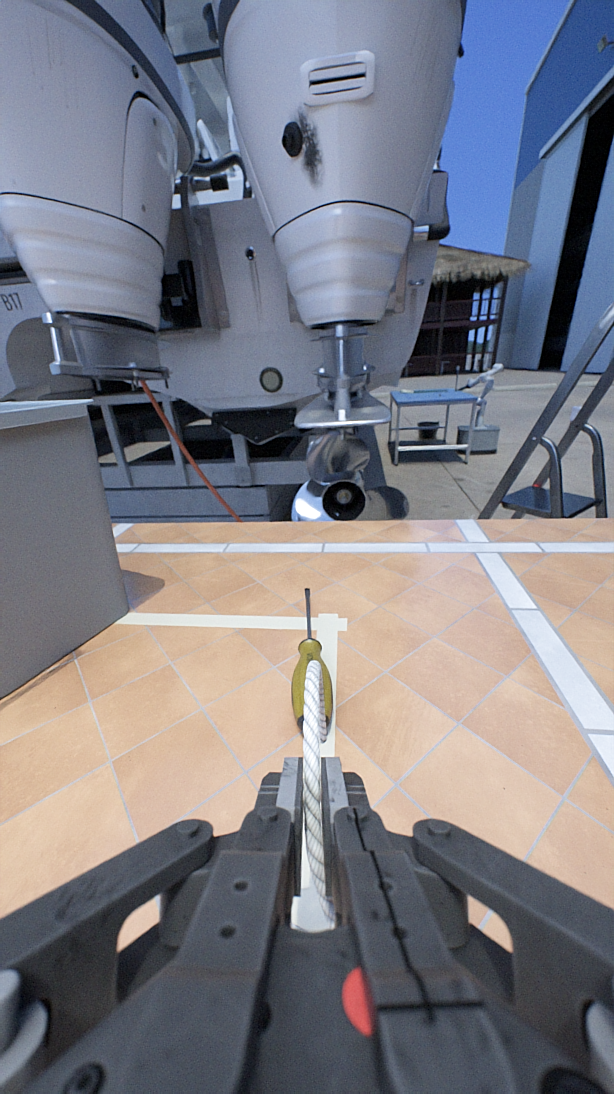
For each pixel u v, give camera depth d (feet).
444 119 2.805
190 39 10.491
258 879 0.215
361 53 2.162
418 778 0.936
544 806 0.862
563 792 0.886
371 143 2.459
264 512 8.839
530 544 2.018
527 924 0.213
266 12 2.188
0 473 1.122
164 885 0.248
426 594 1.656
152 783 0.966
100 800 0.936
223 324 5.305
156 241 3.777
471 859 0.255
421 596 1.644
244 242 4.737
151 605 1.711
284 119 2.478
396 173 2.688
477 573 1.787
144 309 3.804
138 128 3.035
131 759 1.030
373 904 0.196
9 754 1.067
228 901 0.199
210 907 0.195
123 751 1.054
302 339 5.356
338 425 2.864
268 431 6.769
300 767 0.409
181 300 4.888
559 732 1.025
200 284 4.764
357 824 0.295
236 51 2.447
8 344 5.885
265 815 0.301
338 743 1.036
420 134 2.645
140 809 0.910
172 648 1.435
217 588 1.809
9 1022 0.169
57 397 7.627
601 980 0.185
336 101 2.292
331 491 4.134
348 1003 0.165
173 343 5.577
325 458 3.440
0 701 1.248
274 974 0.180
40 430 1.198
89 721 1.153
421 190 2.999
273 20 2.190
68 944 0.202
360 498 3.826
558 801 0.869
